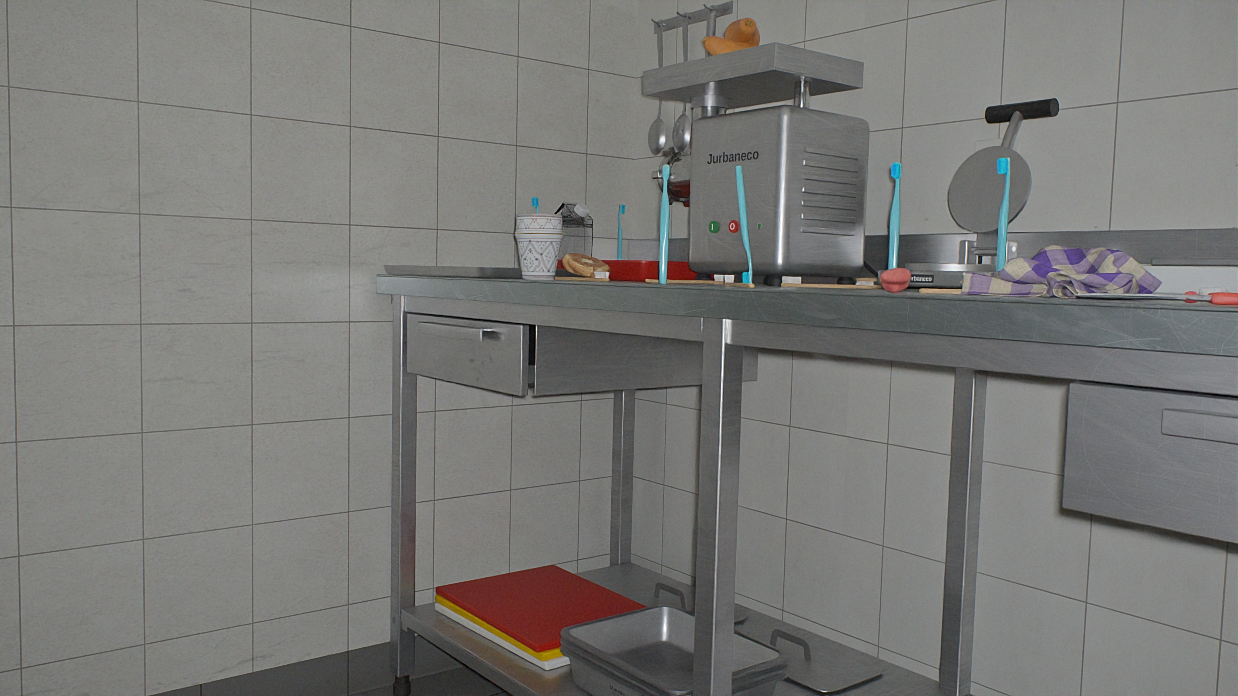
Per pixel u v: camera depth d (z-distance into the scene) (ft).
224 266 6.244
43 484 5.715
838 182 5.598
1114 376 3.002
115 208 5.838
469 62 7.193
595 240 8.010
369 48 6.721
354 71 6.668
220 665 6.417
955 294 3.799
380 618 7.091
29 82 5.524
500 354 5.777
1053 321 3.035
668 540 7.989
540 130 7.610
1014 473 5.619
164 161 5.983
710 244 5.795
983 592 5.793
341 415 6.795
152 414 6.049
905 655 6.232
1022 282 3.760
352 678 6.987
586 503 8.156
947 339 3.449
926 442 6.068
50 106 5.595
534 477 7.818
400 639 6.897
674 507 7.920
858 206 5.737
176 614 6.224
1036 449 5.512
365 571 6.992
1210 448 2.800
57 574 5.795
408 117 6.933
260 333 6.414
